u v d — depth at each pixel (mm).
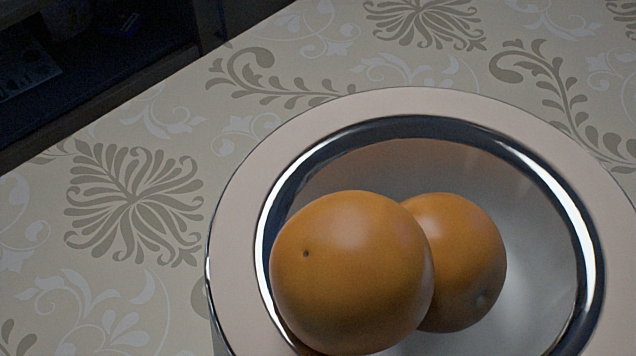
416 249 278
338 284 267
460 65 570
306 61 578
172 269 458
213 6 1406
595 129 524
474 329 370
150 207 490
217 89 561
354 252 269
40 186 504
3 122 1294
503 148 376
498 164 379
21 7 1116
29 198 497
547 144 374
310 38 596
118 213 487
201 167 511
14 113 1308
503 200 387
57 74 1358
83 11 1426
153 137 530
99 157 519
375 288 266
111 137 531
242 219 348
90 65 1384
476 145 381
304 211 292
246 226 346
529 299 374
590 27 595
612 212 345
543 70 564
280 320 316
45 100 1327
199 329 431
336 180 388
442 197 341
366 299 266
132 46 1416
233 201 355
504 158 375
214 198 493
